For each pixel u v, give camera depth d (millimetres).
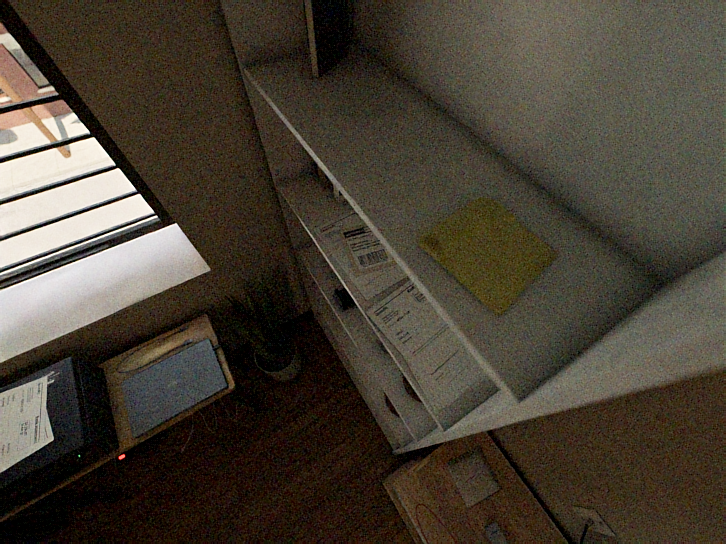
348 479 1520
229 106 789
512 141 529
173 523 1415
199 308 1312
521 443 1041
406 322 753
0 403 939
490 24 471
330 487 1501
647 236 419
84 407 964
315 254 1275
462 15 503
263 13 647
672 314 239
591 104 406
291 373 1682
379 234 462
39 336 1031
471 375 692
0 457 868
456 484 1099
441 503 1072
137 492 1470
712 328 154
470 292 410
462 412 655
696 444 520
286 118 598
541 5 404
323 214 931
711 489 533
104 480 1491
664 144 362
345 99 637
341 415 1668
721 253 352
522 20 431
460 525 1042
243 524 1420
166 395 1094
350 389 1739
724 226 349
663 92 342
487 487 1096
